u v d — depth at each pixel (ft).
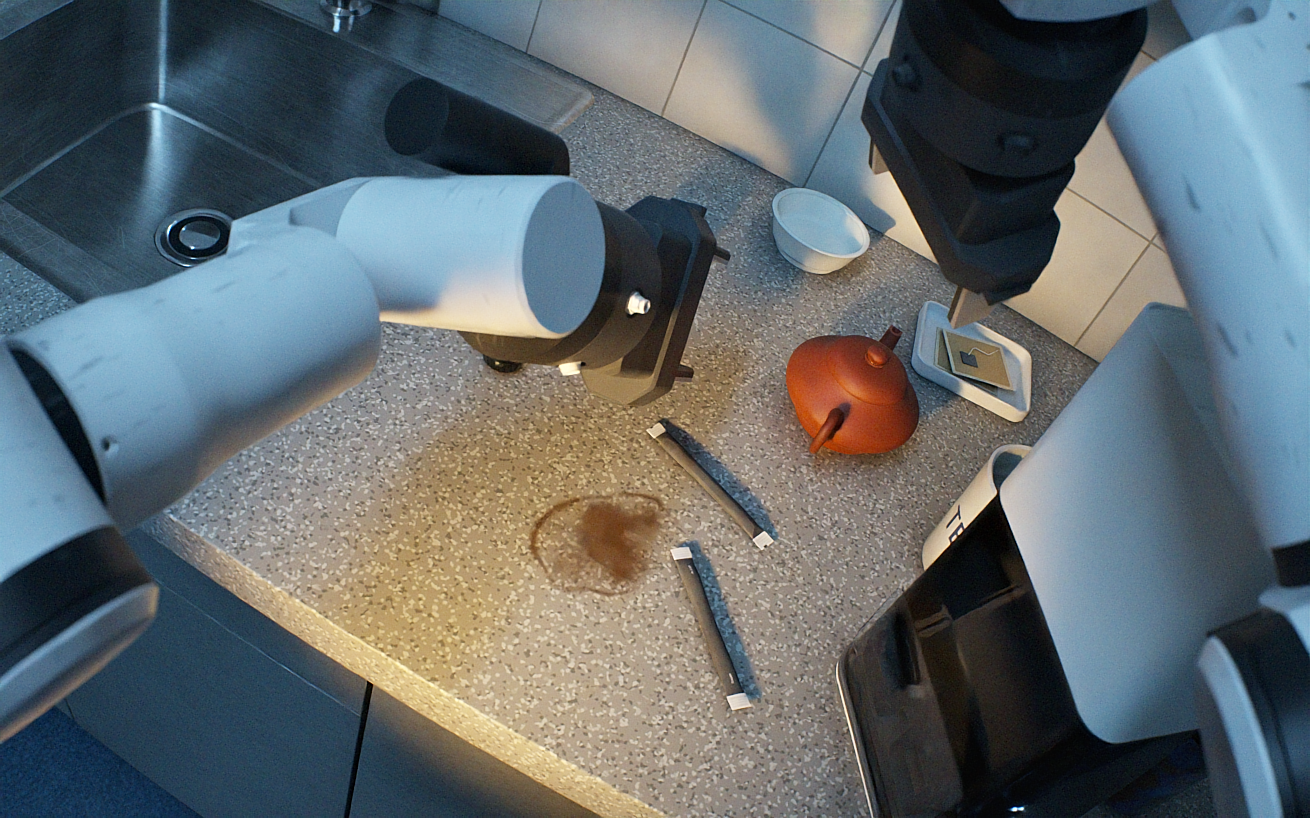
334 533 1.920
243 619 2.285
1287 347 0.693
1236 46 0.707
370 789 2.628
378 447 2.076
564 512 2.103
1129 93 0.787
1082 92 1.018
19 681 0.645
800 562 2.187
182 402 0.962
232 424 1.041
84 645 0.686
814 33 2.783
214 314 1.029
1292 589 0.733
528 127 1.510
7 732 0.761
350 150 3.260
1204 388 1.251
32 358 0.884
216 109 3.379
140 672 2.921
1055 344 3.018
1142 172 0.810
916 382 2.686
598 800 1.802
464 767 2.264
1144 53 2.375
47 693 0.730
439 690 1.782
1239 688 0.619
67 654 0.673
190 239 3.057
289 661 2.315
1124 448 1.323
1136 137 0.798
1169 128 0.756
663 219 1.931
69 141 3.186
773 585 2.129
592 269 1.420
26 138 2.968
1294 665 0.603
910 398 2.399
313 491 1.965
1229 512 1.123
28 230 2.163
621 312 1.643
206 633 2.449
